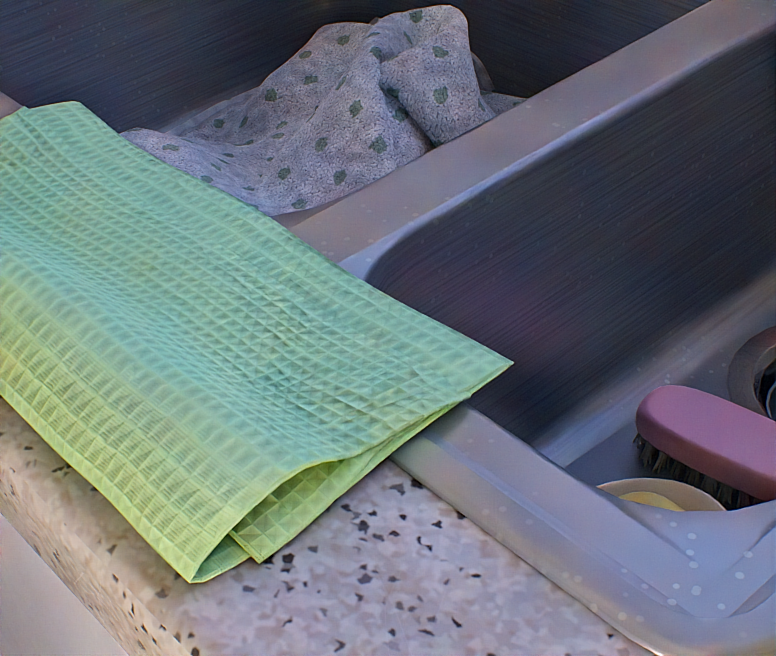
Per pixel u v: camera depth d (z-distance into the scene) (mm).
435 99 728
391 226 464
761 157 614
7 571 627
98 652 548
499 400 546
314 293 429
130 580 344
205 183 493
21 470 381
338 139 721
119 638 367
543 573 333
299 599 333
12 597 650
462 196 477
